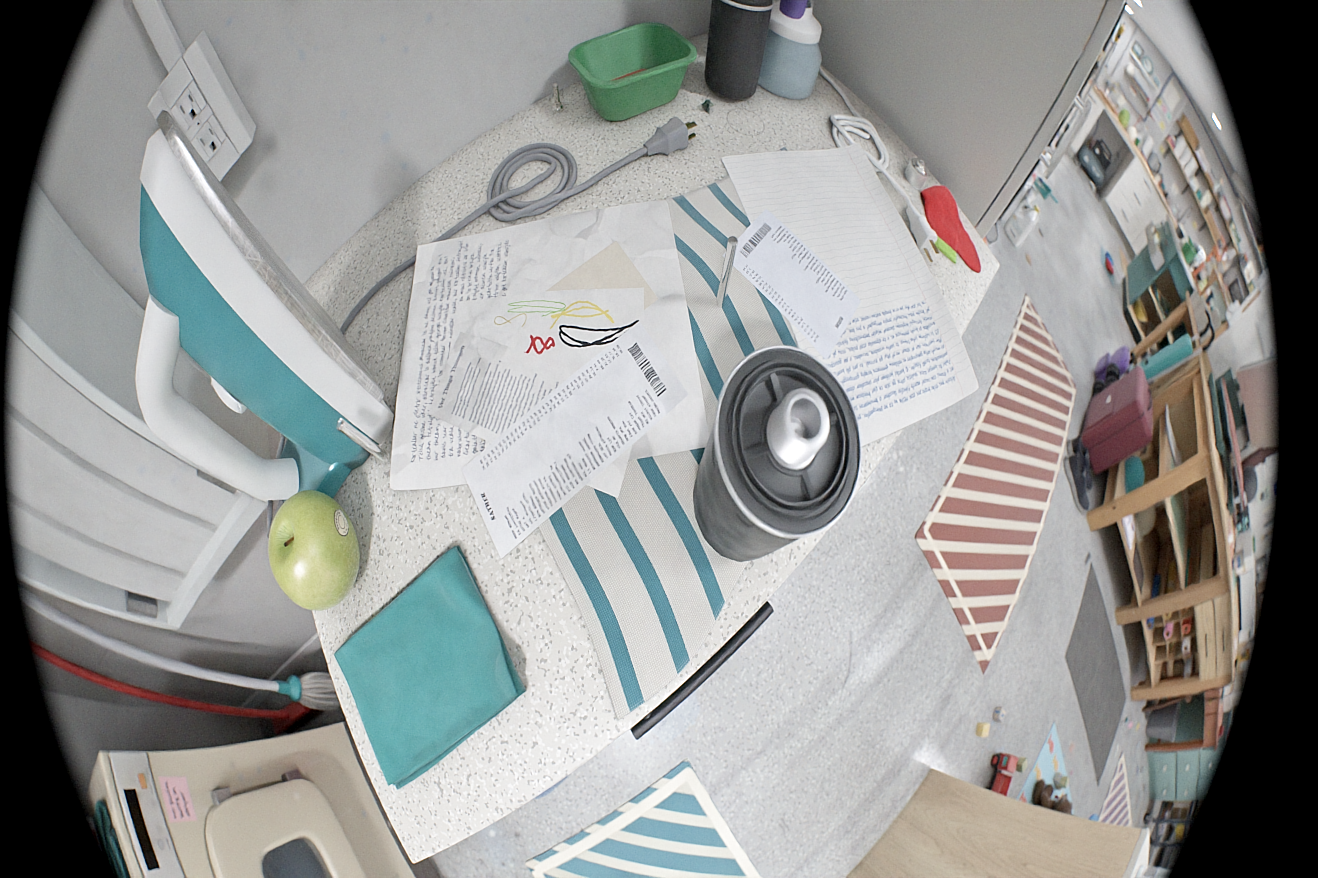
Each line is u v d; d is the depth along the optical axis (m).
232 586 0.523
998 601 1.022
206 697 0.593
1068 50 0.158
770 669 1.022
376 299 0.353
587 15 0.396
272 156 0.247
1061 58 0.173
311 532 0.212
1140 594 0.721
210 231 0.116
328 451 0.259
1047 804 0.611
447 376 0.322
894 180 0.397
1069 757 0.728
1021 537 1.088
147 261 0.084
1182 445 0.587
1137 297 1.328
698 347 0.330
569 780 0.925
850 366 0.326
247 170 0.230
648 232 0.367
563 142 0.416
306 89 0.236
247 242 0.139
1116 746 0.628
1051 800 0.615
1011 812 0.459
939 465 1.198
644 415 0.310
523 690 0.242
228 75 0.154
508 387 0.317
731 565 0.275
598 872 0.826
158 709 0.379
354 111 0.294
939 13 0.295
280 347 0.184
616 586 0.273
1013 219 1.539
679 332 0.334
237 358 0.159
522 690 0.241
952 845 0.557
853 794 0.877
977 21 0.254
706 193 0.384
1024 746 0.817
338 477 0.282
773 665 1.026
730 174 0.395
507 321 0.336
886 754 0.909
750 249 0.363
